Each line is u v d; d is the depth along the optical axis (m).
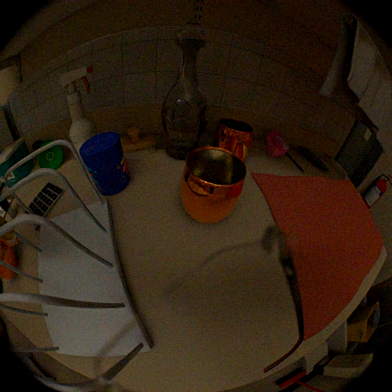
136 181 0.285
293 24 0.133
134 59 0.245
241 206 0.270
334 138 0.460
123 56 0.229
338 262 0.184
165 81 0.315
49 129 0.308
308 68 0.246
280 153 0.385
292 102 0.362
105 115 0.349
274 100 0.365
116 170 0.228
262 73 0.297
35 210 0.181
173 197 0.268
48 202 0.204
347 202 0.320
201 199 0.177
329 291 0.148
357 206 0.317
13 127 0.204
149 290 0.159
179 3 0.124
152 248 0.201
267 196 0.288
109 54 0.210
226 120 0.323
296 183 0.334
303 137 0.463
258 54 0.249
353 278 0.151
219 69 0.296
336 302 0.127
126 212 0.235
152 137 0.341
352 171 0.857
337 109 0.339
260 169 0.358
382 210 0.528
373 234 0.231
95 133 0.266
